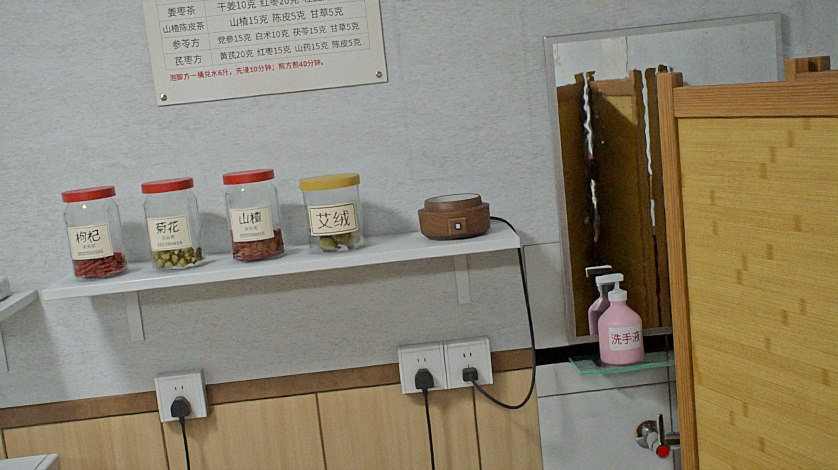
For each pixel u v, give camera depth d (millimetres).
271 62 1747
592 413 1876
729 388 1299
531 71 1774
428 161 1792
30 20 1721
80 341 1816
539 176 1805
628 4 1763
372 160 1787
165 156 1769
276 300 1820
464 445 1877
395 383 1855
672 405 1881
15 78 1736
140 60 1740
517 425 1876
